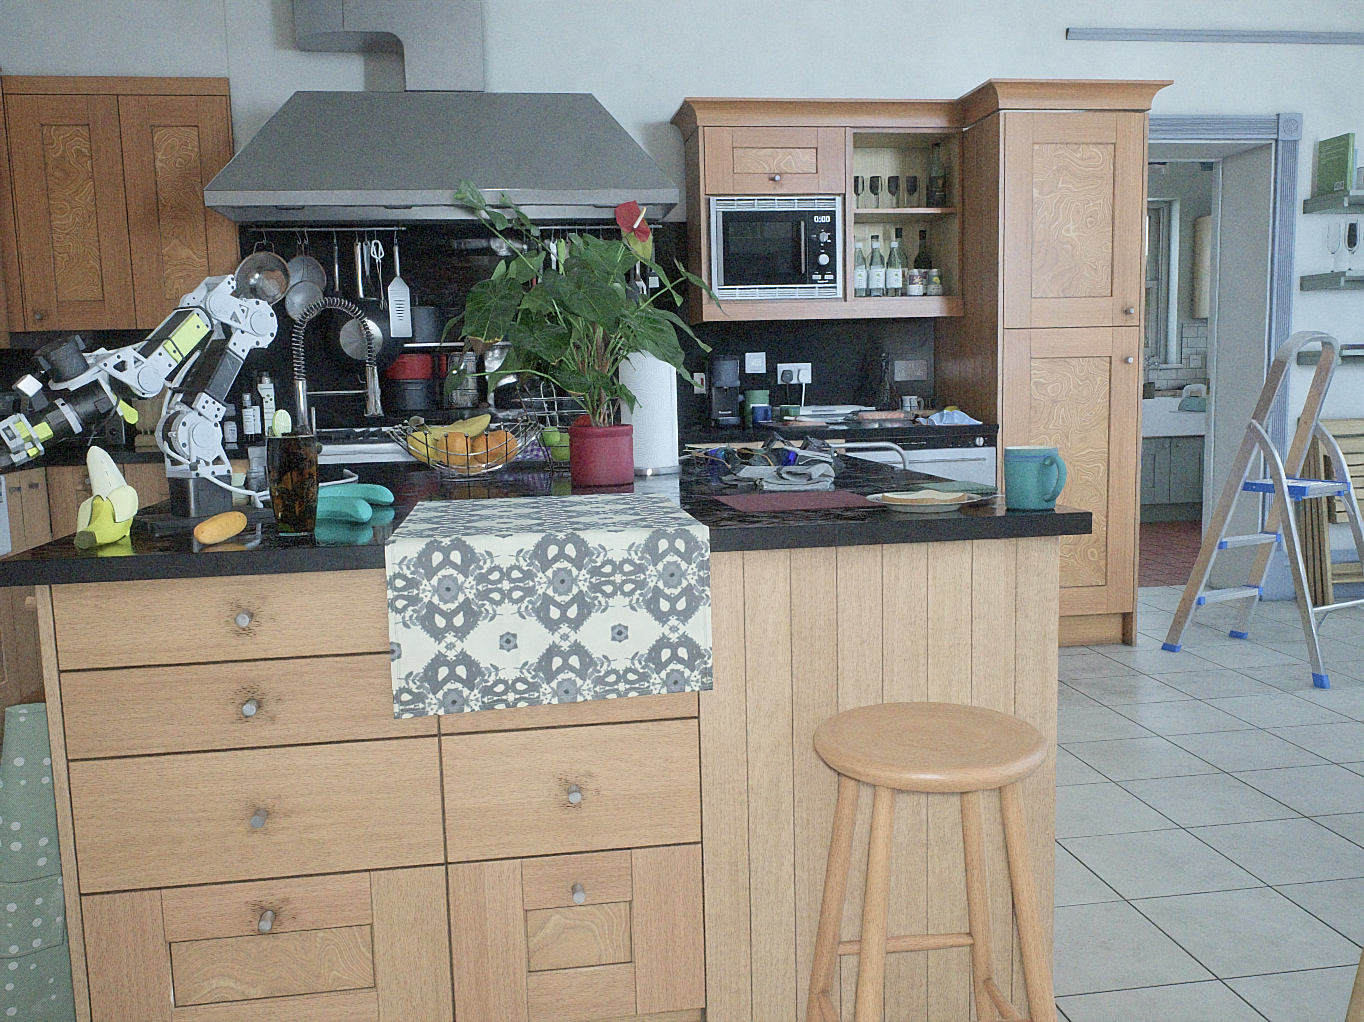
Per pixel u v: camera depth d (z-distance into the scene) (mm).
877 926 1514
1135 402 4574
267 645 1684
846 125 4603
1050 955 1931
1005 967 1922
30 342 4579
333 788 1723
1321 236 5346
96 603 1643
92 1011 1711
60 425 1788
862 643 1817
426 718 1731
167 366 1906
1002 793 1540
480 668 1694
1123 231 4482
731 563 1771
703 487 2341
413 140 4304
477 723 1743
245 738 1696
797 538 1745
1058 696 4026
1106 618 4739
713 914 1835
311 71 4629
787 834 1837
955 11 4976
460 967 1785
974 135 4595
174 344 1908
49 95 4484
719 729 1800
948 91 5013
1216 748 3447
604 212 4701
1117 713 3814
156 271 4615
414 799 1743
